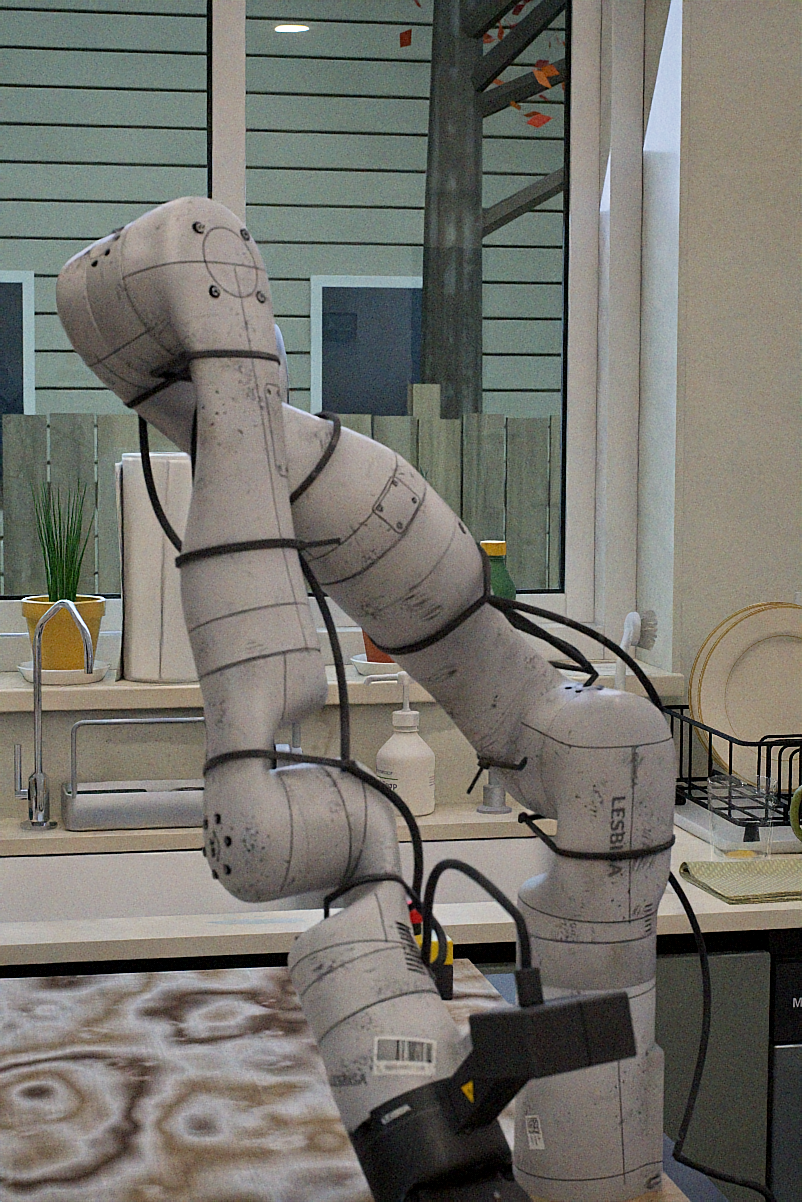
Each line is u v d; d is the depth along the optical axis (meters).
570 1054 1.101
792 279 2.991
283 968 2.170
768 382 2.997
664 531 3.025
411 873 2.821
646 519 3.097
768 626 2.859
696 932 1.629
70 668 2.864
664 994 2.372
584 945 1.492
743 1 2.943
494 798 2.891
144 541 2.856
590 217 3.128
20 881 2.721
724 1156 2.403
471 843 2.834
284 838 1.245
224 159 2.982
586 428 3.155
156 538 2.855
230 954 2.260
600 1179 1.506
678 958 2.373
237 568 1.276
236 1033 1.955
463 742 2.955
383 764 2.866
